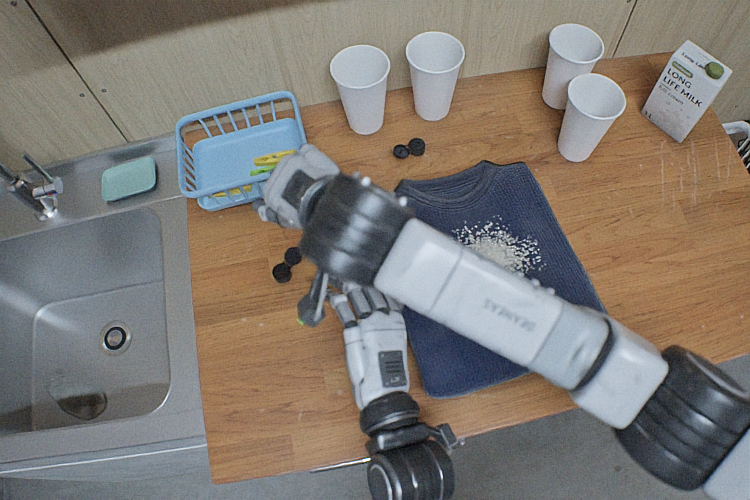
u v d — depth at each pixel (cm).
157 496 149.8
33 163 78.8
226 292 80.4
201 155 90.4
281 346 76.7
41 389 104.9
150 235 98.8
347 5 76.0
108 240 97.1
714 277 78.5
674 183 85.7
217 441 71.3
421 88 84.2
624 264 80.0
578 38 84.7
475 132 90.8
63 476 107.5
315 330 77.6
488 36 87.6
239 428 72.0
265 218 59.6
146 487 150.9
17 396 99.5
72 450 73.6
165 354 107.8
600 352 40.5
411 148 87.8
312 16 76.6
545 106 92.8
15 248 92.1
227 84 85.5
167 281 84.7
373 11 78.1
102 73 76.2
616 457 150.4
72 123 84.0
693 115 82.2
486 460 152.2
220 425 72.2
